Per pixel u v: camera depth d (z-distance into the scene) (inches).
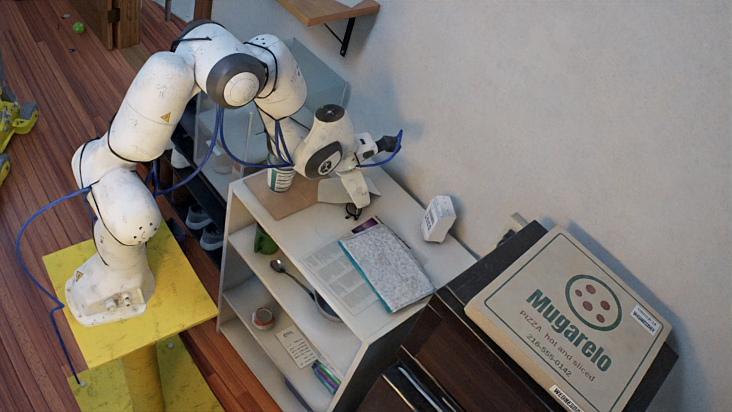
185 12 142.07
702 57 37.54
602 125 46.36
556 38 46.56
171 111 36.88
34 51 117.27
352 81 68.49
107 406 70.13
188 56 37.30
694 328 45.58
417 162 65.31
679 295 45.87
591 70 45.23
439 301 43.50
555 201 52.97
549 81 48.73
